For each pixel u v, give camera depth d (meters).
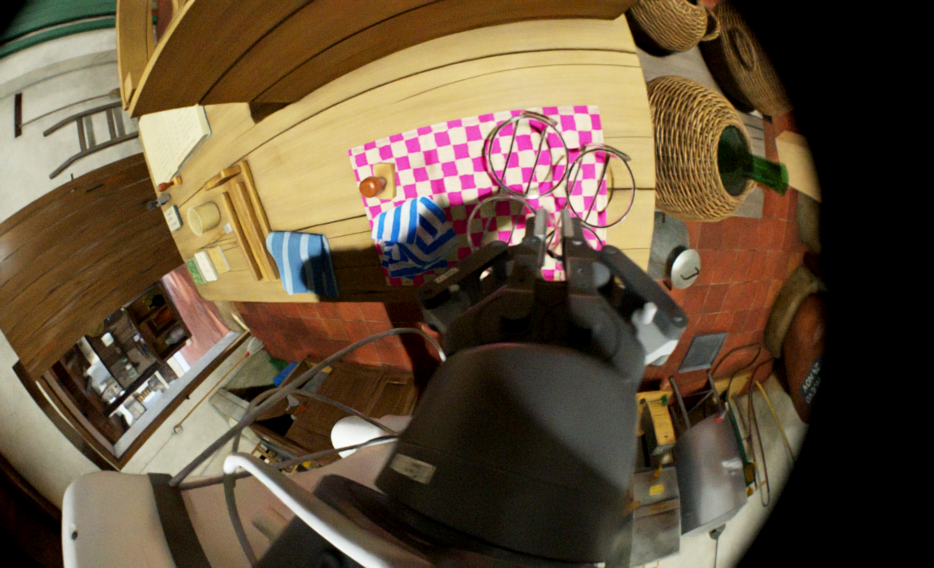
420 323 1.519
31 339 0.561
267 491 0.126
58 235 0.744
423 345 1.604
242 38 0.128
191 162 0.521
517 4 0.132
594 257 0.098
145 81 0.106
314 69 0.246
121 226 1.223
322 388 1.818
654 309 0.060
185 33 0.086
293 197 0.451
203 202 0.578
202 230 0.528
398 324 1.597
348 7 0.133
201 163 0.507
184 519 0.065
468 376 0.058
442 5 0.146
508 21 0.172
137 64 0.116
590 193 0.249
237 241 0.539
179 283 2.991
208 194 0.553
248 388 2.374
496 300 0.102
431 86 0.267
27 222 0.484
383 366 1.888
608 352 0.062
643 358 0.053
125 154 1.291
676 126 0.168
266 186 0.463
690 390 0.804
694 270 0.380
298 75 0.248
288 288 0.545
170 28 0.074
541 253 0.119
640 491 0.537
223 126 0.424
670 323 0.052
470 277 0.121
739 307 0.437
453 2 0.140
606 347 0.063
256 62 0.177
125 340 3.061
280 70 0.216
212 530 0.075
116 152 1.208
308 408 1.666
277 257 0.511
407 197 0.367
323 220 0.451
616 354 0.059
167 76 0.120
